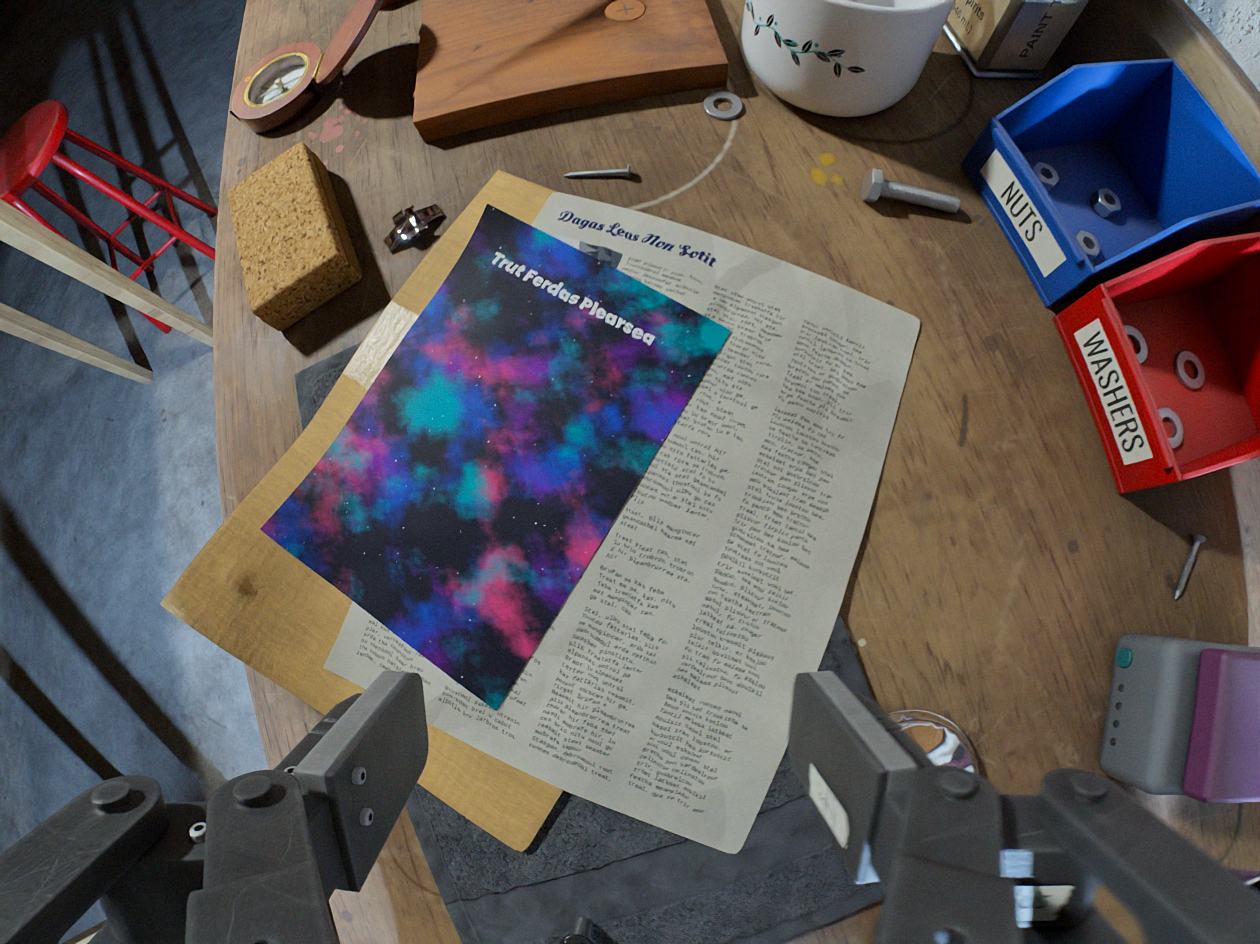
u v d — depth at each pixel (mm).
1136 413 208
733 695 219
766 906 199
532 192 276
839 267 262
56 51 1851
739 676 220
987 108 282
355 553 236
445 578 233
